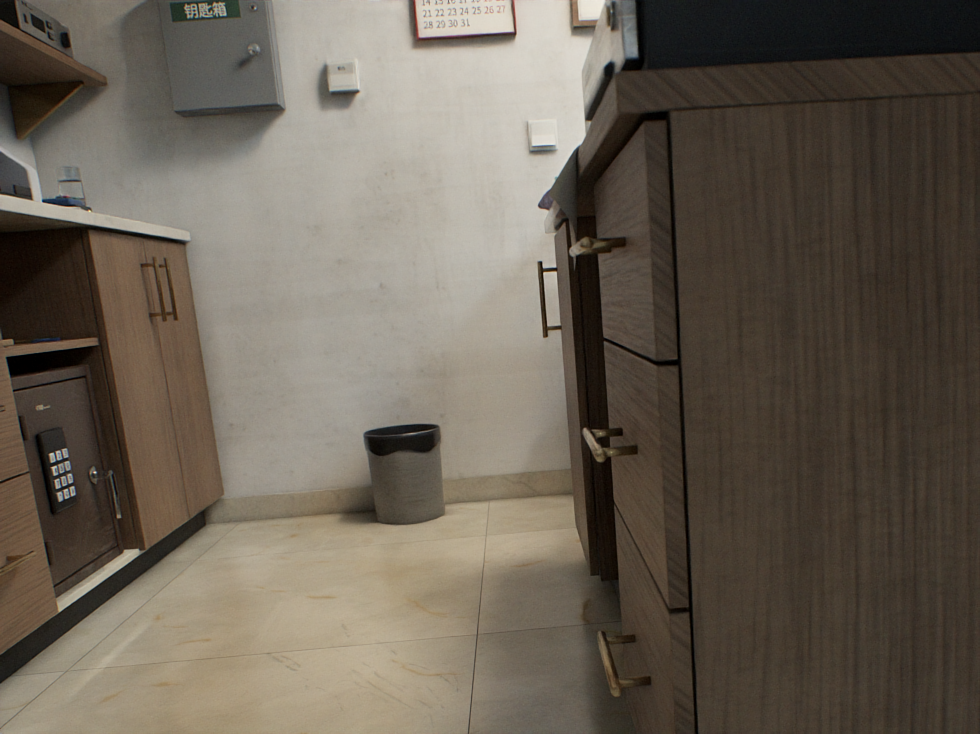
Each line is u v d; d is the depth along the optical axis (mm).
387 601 2140
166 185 2830
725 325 768
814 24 735
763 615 828
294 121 2815
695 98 726
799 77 727
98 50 2731
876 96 735
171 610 2188
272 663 1812
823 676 846
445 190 2892
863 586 829
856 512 812
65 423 2099
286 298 2932
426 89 2821
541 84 2841
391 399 3027
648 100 724
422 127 2845
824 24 735
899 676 851
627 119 752
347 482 3078
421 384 3022
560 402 3067
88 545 2162
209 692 1694
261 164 2836
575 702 1545
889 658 847
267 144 2825
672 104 725
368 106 2820
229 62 2683
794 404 787
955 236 764
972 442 805
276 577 2398
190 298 2878
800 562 819
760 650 836
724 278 759
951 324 781
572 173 1126
